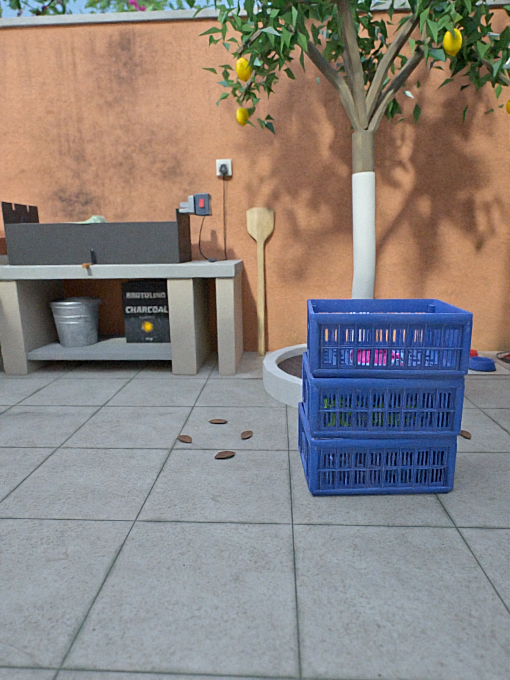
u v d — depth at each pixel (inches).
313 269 106.62
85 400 78.63
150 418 70.08
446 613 32.70
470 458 55.77
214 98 99.36
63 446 60.78
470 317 42.50
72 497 48.46
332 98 98.08
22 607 33.82
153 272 87.51
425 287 106.16
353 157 76.79
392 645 30.19
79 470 54.25
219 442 61.29
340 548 39.79
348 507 45.89
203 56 97.58
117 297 110.71
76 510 46.08
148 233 88.73
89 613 33.18
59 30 97.95
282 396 76.00
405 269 105.47
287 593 34.79
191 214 96.43
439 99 97.00
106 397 80.02
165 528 42.95
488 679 27.76
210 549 39.91
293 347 97.27
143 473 53.31
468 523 43.02
